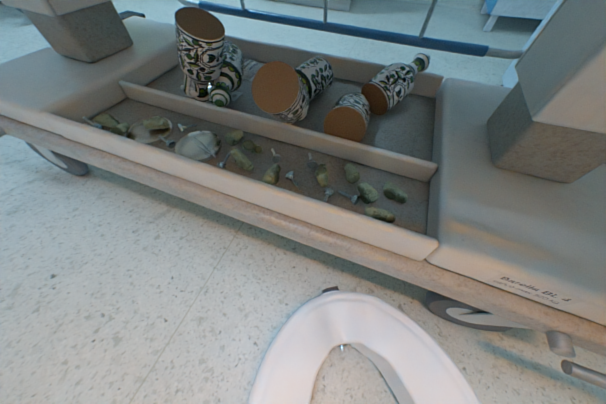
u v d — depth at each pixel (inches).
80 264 24.92
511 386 19.59
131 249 25.99
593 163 14.08
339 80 28.79
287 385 15.20
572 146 13.79
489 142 18.33
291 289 23.77
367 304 18.73
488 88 23.30
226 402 18.54
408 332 17.19
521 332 21.93
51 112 20.11
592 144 13.39
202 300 22.97
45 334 21.19
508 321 17.30
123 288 23.52
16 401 18.59
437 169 17.71
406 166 18.39
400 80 21.89
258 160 20.18
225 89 21.60
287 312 22.48
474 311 18.64
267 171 18.39
